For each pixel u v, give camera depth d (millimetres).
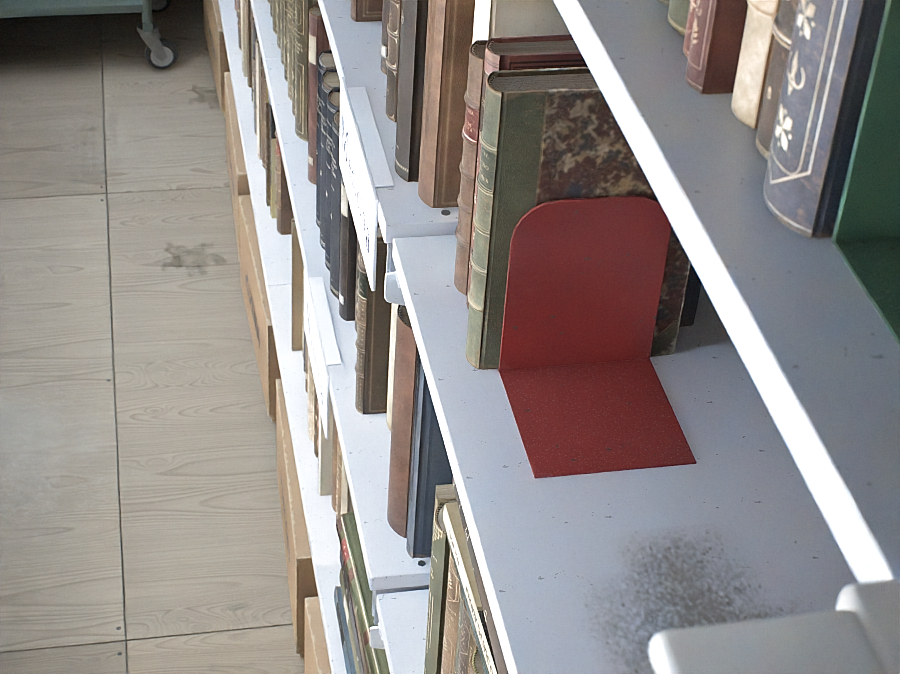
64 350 2890
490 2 1077
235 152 3042
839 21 505
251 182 2718
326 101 1764
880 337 510
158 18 3925
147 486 2626
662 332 1131
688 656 384
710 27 611
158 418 2760
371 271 1308
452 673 1333
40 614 2394
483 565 979
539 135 1009
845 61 510
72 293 3026
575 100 998
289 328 2407
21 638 2355
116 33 3852
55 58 3739
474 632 1174
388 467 1598
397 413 1441
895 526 442
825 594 968
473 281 1084
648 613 948
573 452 1055
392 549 1509
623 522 1008
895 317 516
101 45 3809
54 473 2637
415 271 1209
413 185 1285
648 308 1110
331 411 2038
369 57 1449
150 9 3599
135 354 2893
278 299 2463
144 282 3066
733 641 389
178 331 2954
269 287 2486
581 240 1062
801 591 969
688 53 649
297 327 2339
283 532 2527
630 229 1064
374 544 1513
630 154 1031
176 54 3702
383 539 1519
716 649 387
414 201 1266
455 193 1255
